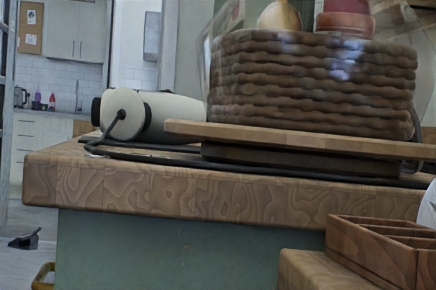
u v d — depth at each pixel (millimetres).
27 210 9949
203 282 885
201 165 883
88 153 984
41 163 847
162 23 4037
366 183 899
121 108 1334
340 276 684
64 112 11451
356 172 996
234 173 869
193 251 883
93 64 11474
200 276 885
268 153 991
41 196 847
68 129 10893
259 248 890
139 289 879
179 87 4006
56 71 11429
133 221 877
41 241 7695
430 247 668
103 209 854
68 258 871
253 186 868
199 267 884
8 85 8076
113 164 855
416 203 885
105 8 11172
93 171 852
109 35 9711
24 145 10845
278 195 870
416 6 1753
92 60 11170
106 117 1337
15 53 8505
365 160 1001
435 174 1448
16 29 8501
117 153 908
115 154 909
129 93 1337
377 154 950
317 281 657
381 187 884
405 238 665
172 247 881
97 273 874
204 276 885
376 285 659
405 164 1348
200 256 884
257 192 868
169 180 859
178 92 4006
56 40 11120
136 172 856
